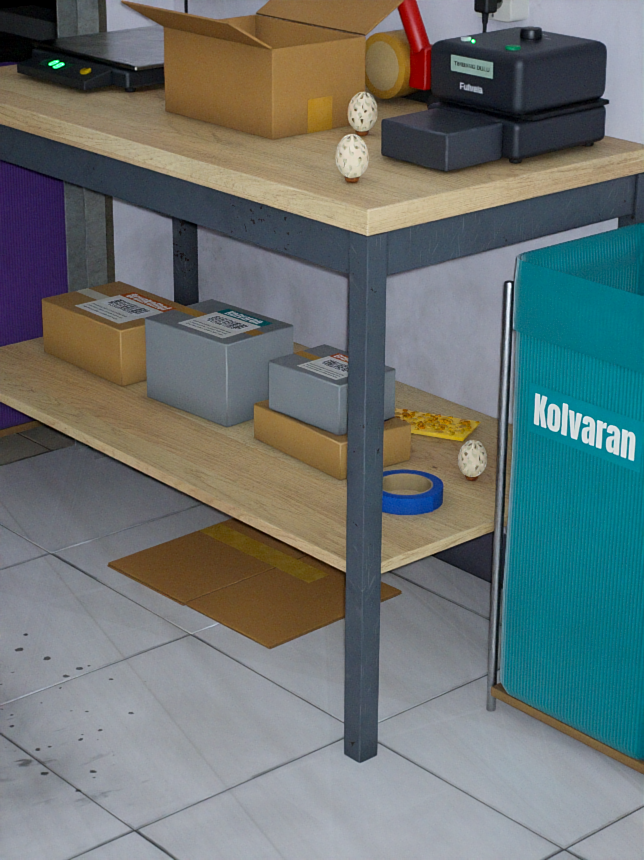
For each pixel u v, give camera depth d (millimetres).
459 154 2590
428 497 2772
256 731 2790
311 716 2832
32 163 2999
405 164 2644
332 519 2757
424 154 2605
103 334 3272
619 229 2724
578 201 2688
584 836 2537
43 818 2572
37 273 3730
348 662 2670
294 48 2760
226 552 3345
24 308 3732
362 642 2638
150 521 3489
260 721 2817
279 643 3038
